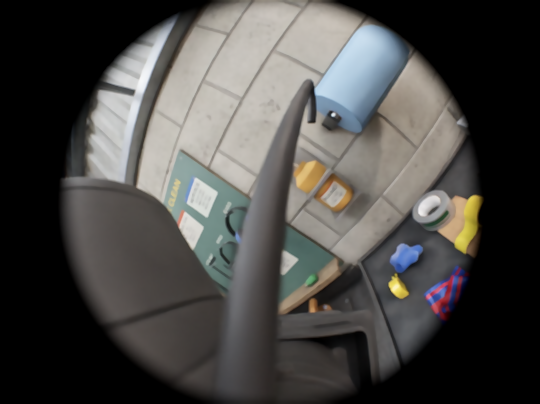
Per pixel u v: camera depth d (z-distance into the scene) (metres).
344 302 0.567
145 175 0.750
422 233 0.381
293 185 0.588
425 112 0.387
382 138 0.460
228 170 0.628
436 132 0.396
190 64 0.509
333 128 0.491
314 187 0.452
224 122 0.566
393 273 0.402
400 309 0.306
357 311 0.078
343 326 0.065
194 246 0.791
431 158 0.429
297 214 0.626
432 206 0.383
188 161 0.634
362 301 0.503
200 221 0.723
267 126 0.539
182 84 0.546
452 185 0.342
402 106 0.405
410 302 0.293
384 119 0.440
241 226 0.676
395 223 0.539
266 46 0.438
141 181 0.772
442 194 0.327
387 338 0.271
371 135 0.467
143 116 0.597
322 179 0.434
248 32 0.427
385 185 0.507
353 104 0.296
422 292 0.280
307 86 0.059
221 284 0.846
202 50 0.480
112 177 1.141
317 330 0.066
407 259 0.350
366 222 0.567
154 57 0.453
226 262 0.717
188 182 0.668
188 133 0.614
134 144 0.646
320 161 0.538
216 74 0.508
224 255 0.758
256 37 0.430
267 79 0.481
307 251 0.643
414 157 0.448
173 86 0.556
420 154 0.438
